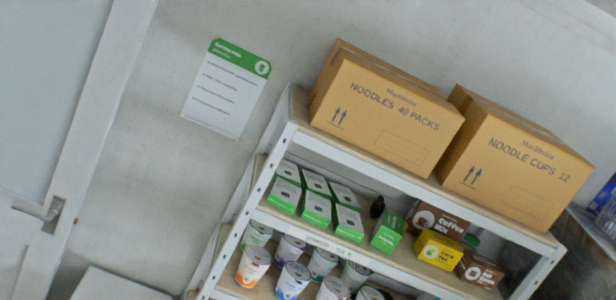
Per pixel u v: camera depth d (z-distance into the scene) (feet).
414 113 4.640
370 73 4.507
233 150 5.972
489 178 4.893
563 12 5.393
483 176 4.884
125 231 6.367
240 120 5.828
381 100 4.595
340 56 4.698
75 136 5.390
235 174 6.089
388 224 5.176
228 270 5.460
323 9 5.379
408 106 4.616
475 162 4.826
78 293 5.859
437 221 5.801
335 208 5.317
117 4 4.889
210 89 5.689
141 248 6.463
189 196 6.193
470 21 5.443
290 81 5.668
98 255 6.495
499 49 5.560
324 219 4.996
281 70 5.620
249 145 5.951
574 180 4.927
